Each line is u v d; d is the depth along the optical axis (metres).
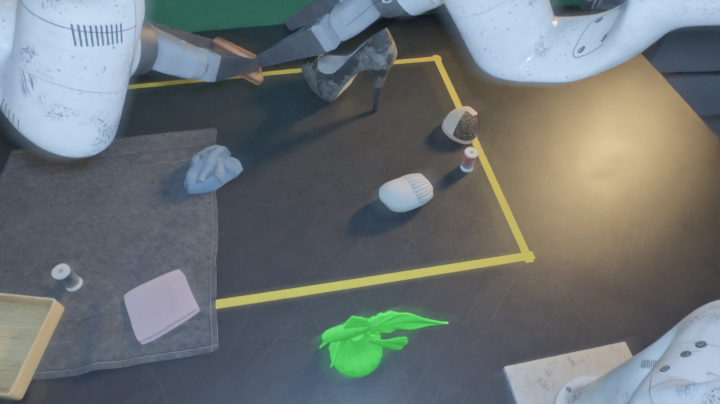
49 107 0.295
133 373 0.620
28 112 0.296
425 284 0.719
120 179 0.822
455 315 0.689
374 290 0.710
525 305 0.702
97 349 0.625
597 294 0.717
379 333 0.620
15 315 0.655
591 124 0.960
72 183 0.813
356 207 0.806
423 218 0.797
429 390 0.621
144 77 1.007
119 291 0.687
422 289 0.714
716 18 0.234
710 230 0.801
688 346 0.362
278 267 0.729
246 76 0.618
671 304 0.710
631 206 0.828
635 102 1.011
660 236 0.789
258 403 0.603
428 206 0.813
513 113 0.972
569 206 0.823
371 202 0.814
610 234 0.789
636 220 0.809
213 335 0.654
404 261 0.743
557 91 1.023
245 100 0.969
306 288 0.708
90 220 0.766
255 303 0.690
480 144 0.912
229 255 0.739
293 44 0.488
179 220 0.772
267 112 0.948
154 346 0.640
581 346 0.665
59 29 0.274
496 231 0.785
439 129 0.934
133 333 0.650
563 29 0.362
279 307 0.688
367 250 0.754
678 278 0.739
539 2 0.344
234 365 0.633
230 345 0.650
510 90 1.019
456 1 0.344
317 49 0.476
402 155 0.886
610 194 0.844
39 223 0.759
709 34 1.623
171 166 0.845
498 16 0.341
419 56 1.085
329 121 0.938
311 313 0.684
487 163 0.880
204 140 0.888
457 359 0.648
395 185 0.777
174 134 0.896
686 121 0.979
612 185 0.858
